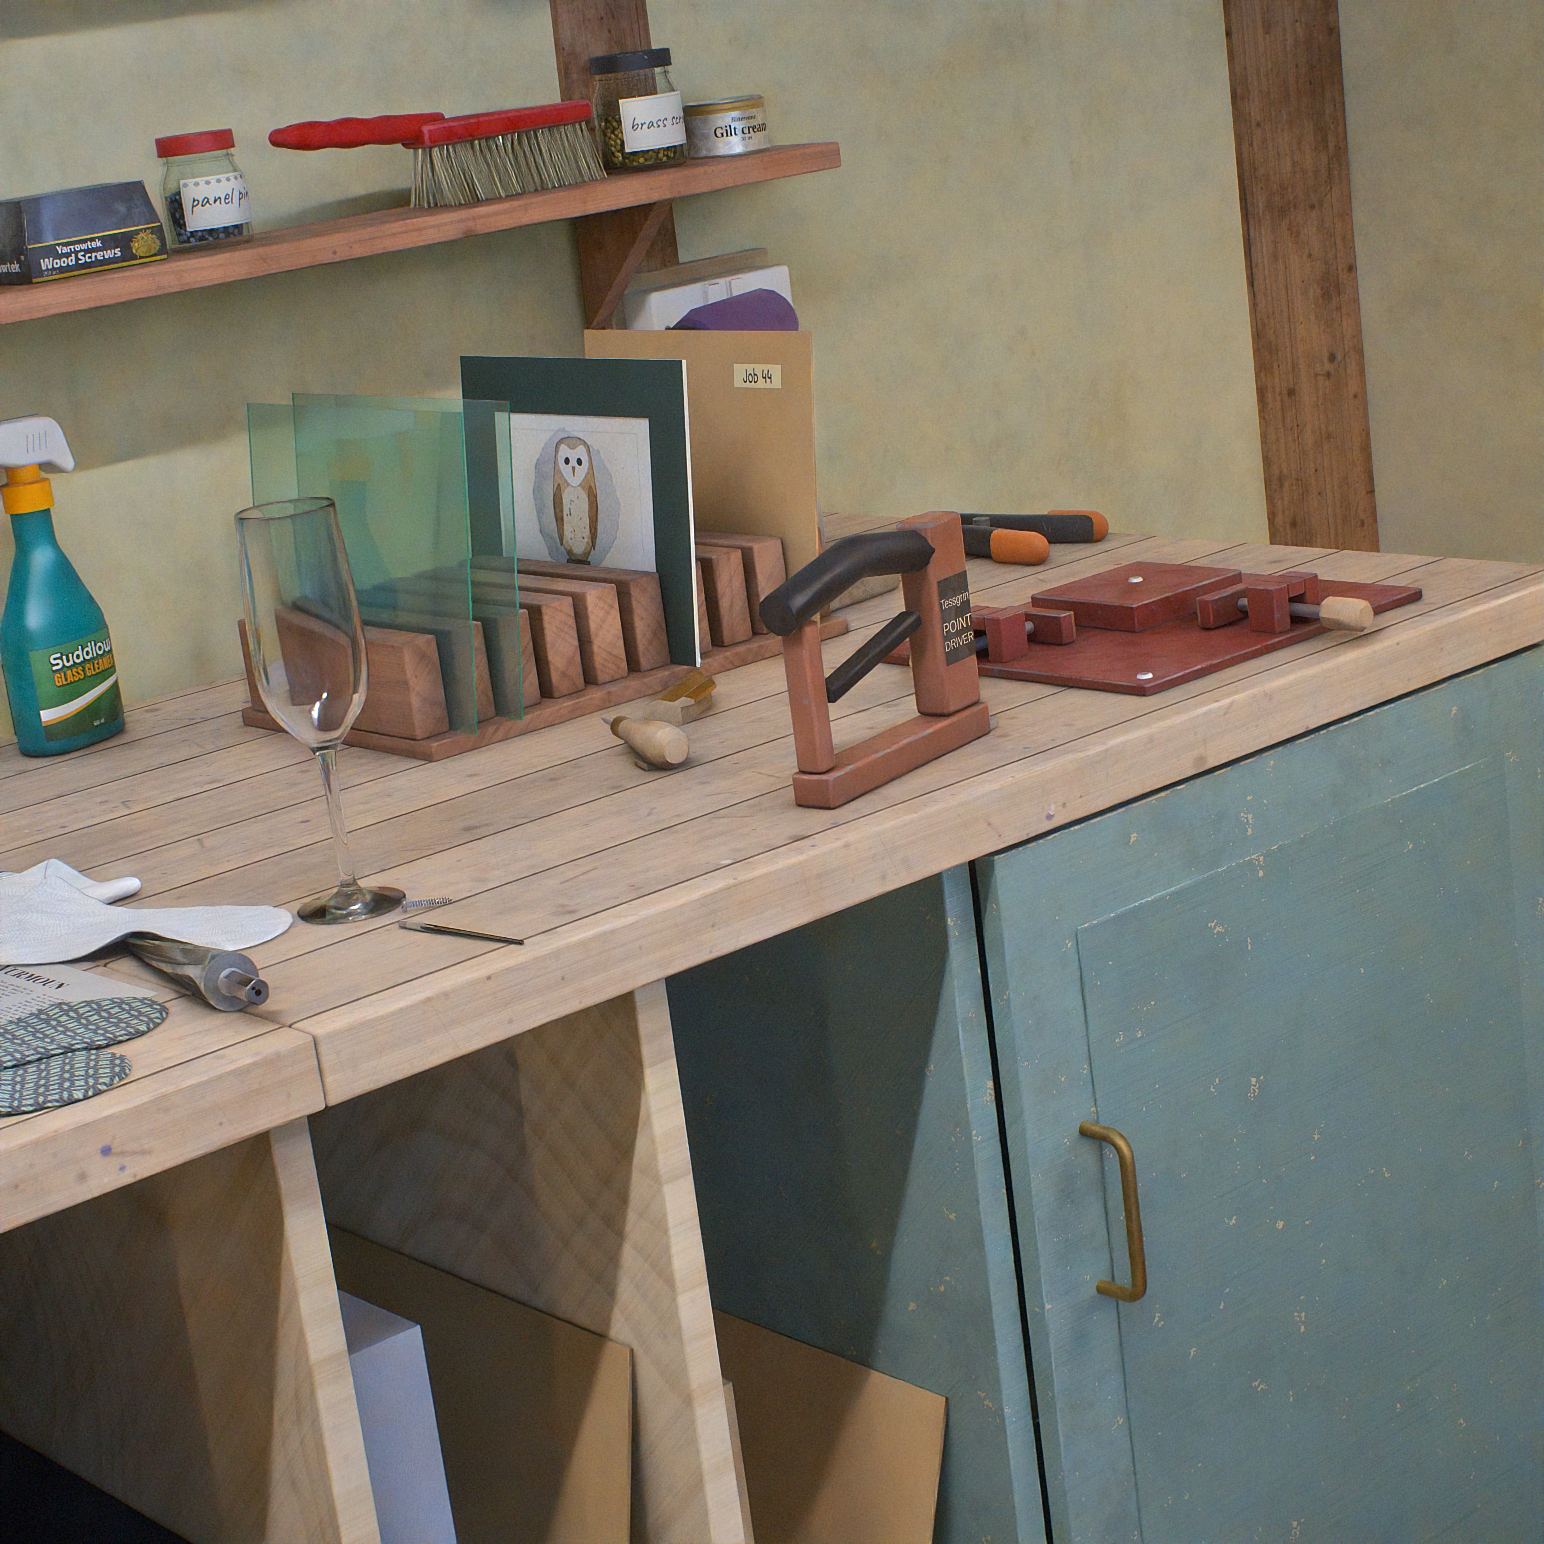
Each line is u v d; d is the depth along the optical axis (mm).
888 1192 1842
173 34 2223
